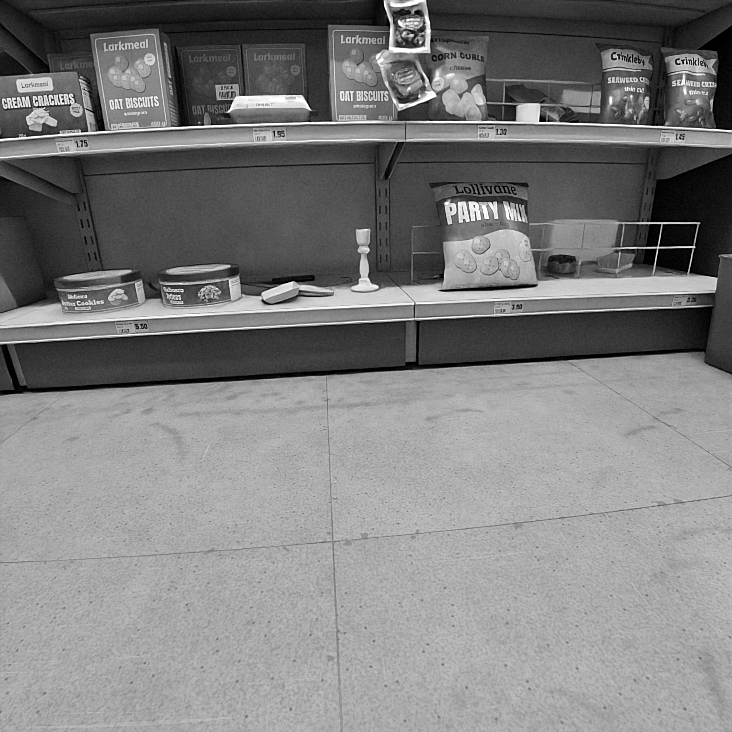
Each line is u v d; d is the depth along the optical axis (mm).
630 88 972
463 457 661
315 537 508
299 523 532
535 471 619
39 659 361
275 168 1255
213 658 366
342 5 1023
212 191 1260
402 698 331
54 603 419
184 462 668
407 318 952
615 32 1202
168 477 630
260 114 901
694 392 851
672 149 1272
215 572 459
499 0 1045
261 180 1263
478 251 1006
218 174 1245
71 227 1252
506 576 443
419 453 676
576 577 437
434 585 437
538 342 1023
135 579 450
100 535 514
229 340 948
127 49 841
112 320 883
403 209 1332
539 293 994
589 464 630
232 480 621
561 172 1336
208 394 917
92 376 945
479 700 327
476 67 935
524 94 1134
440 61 933
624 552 465
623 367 995
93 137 856
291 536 510
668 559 451
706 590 409
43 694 331
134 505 569
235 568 465
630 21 1170
